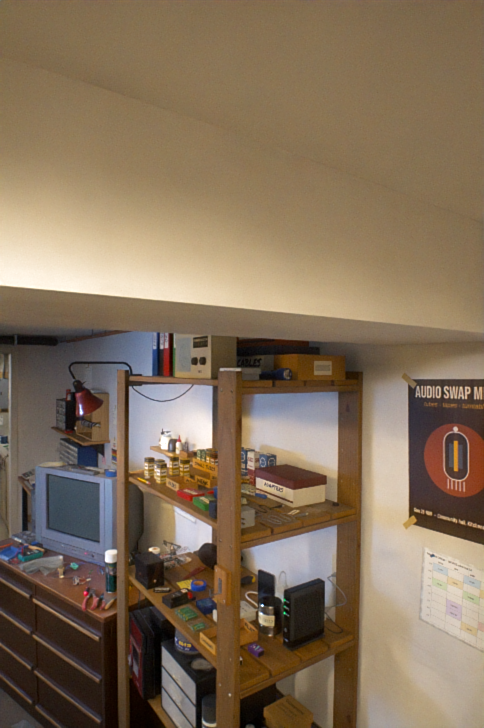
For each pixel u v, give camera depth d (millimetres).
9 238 426
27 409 4216
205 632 1409
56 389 4364
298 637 1373
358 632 1453
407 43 403
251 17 375
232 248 568
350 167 665
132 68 443
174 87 475
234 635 1184
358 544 1450
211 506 1349
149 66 440
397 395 1376
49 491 2621
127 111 491
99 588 2167
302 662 1327
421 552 1299
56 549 2585
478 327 895
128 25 384
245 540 1211
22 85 431
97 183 473
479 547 1158
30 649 2315
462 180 701
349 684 1459
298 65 438
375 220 720
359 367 1499
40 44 406
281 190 612
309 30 390
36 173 439
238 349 1613
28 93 434
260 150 593
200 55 424
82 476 2468
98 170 474
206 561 1931
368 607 1453
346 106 508
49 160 446
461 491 1200
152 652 1693
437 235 816
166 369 1879
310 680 1667
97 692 1968
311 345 1688
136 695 2044
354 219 693
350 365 1531
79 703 2033
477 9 359
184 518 2503
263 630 1443
